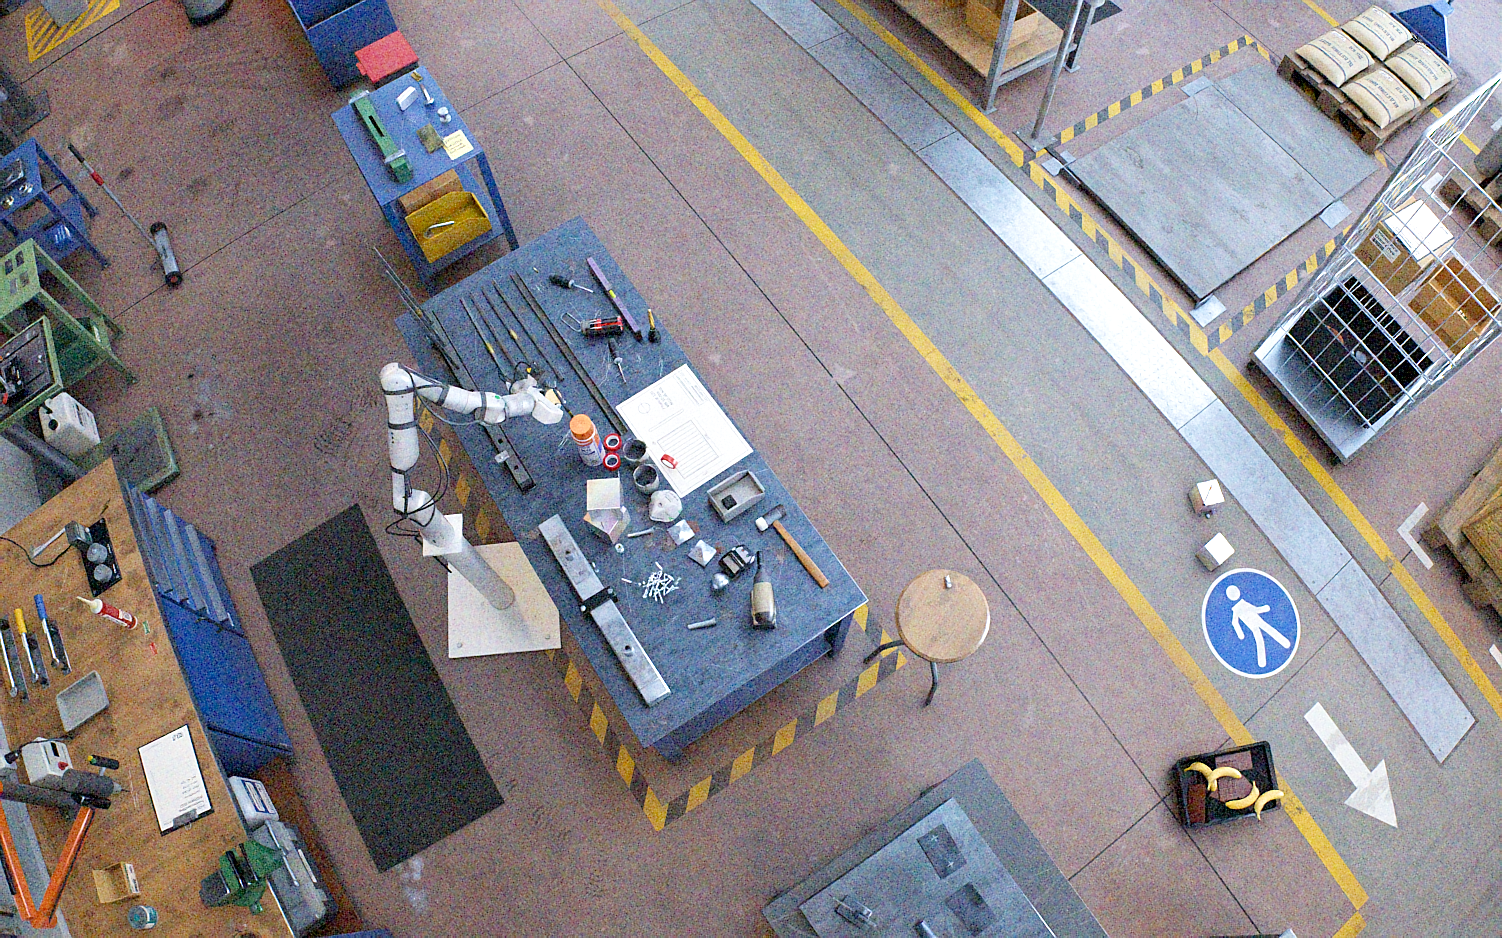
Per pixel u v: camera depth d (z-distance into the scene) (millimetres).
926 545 3816
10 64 5593
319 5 4914
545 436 3209
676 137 4790
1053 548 3789
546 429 3220
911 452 3992
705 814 3397
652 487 3055
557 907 3258
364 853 3344
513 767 3486
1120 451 3961
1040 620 3664
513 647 3676
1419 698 3417
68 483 4065
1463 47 5175
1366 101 4591
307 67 5213
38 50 5620
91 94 5312
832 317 4287
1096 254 4406
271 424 4156
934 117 4806
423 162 3749
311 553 3873
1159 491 3876
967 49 4732
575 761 3493
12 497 3500
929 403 4088
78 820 2200
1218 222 4413
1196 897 3164
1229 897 3152
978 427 4032
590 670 3643
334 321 4385
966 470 3949
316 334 4358
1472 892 3042
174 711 2722
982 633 3054
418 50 5203
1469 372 4080
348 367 4269
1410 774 3285
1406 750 3330
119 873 2489
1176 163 4582
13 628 2844
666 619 2928
